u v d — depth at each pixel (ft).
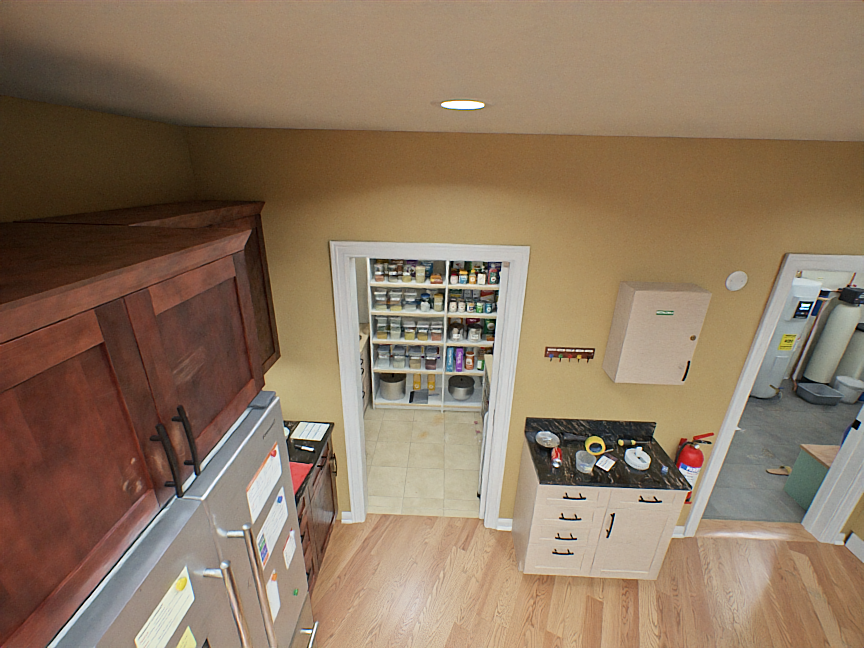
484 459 8.823
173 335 2.842
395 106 3.789
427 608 7.577
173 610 2.668
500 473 8.662
